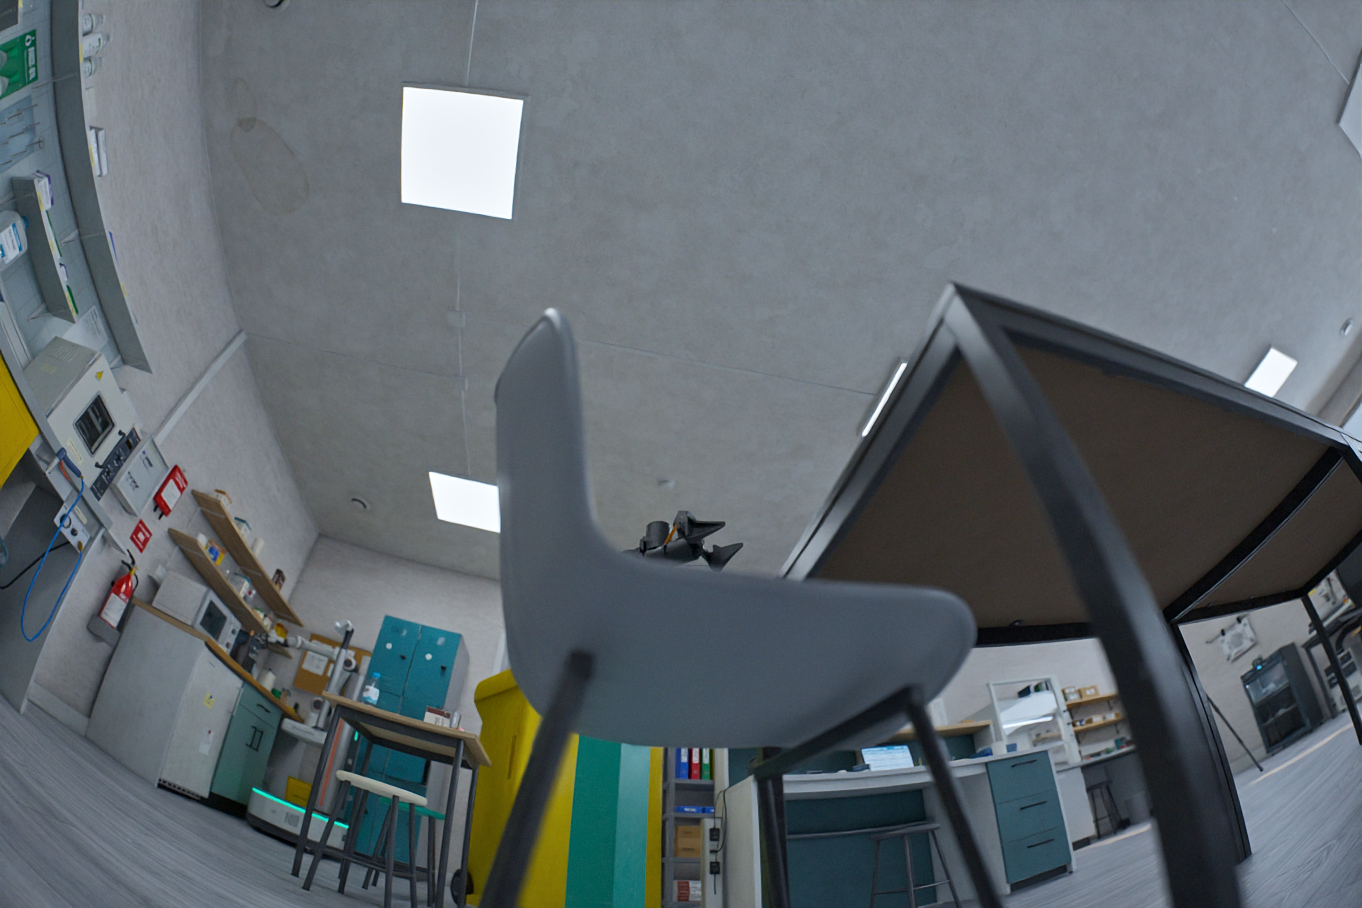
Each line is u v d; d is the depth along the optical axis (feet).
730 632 1.265
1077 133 6.978
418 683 10.013
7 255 2.456
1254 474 2.354
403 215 7.743
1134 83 6.358
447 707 10.110
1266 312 8.911
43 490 3.491
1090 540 0.915
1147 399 1.922
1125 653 0.744
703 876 5.807
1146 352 1.768
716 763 7.703
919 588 1.337
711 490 11.806
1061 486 1.034
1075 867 5.185
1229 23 5.387
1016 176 7.492
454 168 7.232
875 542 2.433
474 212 7.687
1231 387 1.886
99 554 4.822
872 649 1.389
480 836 5.982
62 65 2.646
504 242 8.141
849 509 2.078
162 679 4.908
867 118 7.053
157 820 2.073
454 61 6.352
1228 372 10.018
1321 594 8.816
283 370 9.622
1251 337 9.361
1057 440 1.129
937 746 1.212
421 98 6.532
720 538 12.944
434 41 6.138
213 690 5.798
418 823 7.622
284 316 8.793
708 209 7.916
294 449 11.156
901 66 6.571
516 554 1.556
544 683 1.523
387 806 7.648
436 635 11.041
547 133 7.115
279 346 9.232
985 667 15.548
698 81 6.748
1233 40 5.551
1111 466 2.180
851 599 1.256
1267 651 10.835
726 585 1.189
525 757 6.489
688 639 1.269
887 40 6.355
